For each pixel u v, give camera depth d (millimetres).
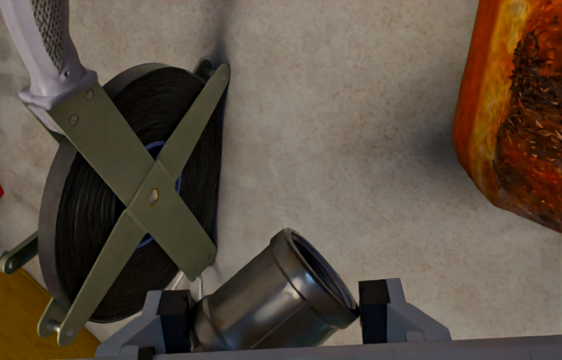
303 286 253
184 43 448
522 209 285
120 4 461
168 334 268
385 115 402
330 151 425
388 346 229
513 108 259
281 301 256
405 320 254
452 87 379
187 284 514
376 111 404
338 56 403
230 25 429
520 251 392
